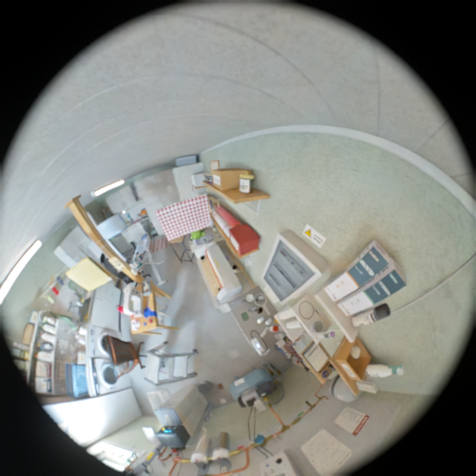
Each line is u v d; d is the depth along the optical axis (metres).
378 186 0.102
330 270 0.373
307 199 0.377
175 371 0.848
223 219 1.085
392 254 0.105
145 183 1.911
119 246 2.352
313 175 0.299
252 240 0.787
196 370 0.939
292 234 0.511
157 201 2.454
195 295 1.929
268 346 0.737
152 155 0.585
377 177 0.093
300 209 0.433
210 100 0.110
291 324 0.563
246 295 1.139
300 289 0.479
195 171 1.559
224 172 0.526
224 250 1.864
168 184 2.332
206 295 1.947
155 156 0.677
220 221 1.079
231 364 1.071
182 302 1.797
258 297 1.042
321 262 0.380
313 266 0.371
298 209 0.444
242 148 0.569
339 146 0.148
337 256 0.326
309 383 0.408
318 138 0.190
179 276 2.211
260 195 0.551
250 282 1.412
